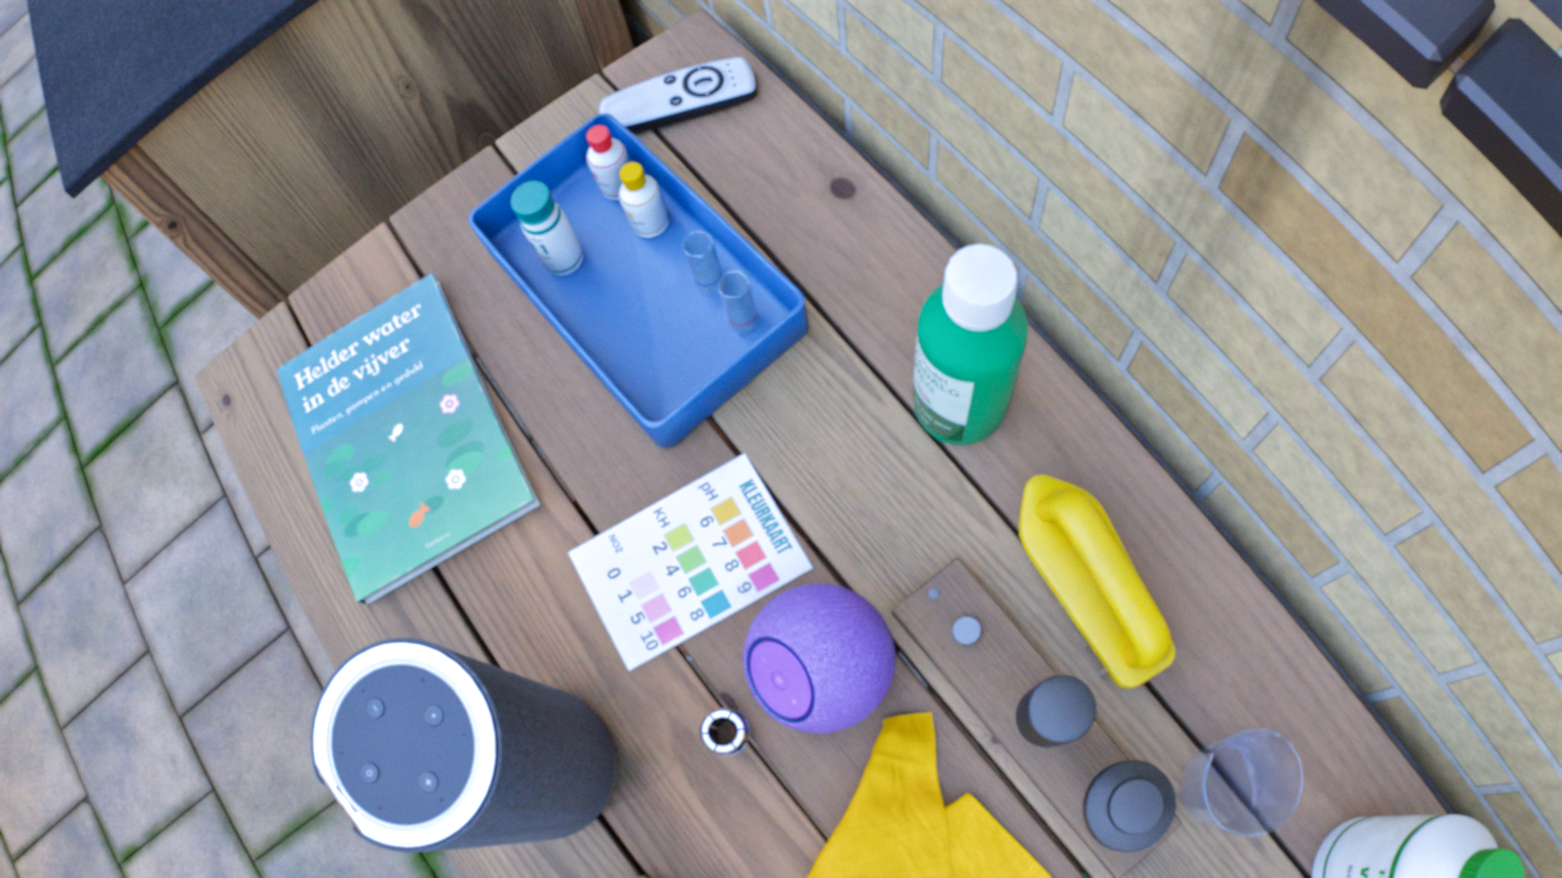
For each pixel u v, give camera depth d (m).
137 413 1.745
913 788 0.660
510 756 0.472
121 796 1.476
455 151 1.134
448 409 0.777
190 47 0.796
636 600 0.728
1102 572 0.628
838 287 0.804
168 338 1.797
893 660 0.650
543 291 0.820
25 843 1.446
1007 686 0.674
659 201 0.794
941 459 0.748
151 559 1.638
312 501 0.777
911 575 0.721
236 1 0.810
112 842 1.445
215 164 0.898
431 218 0.862
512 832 0.517
